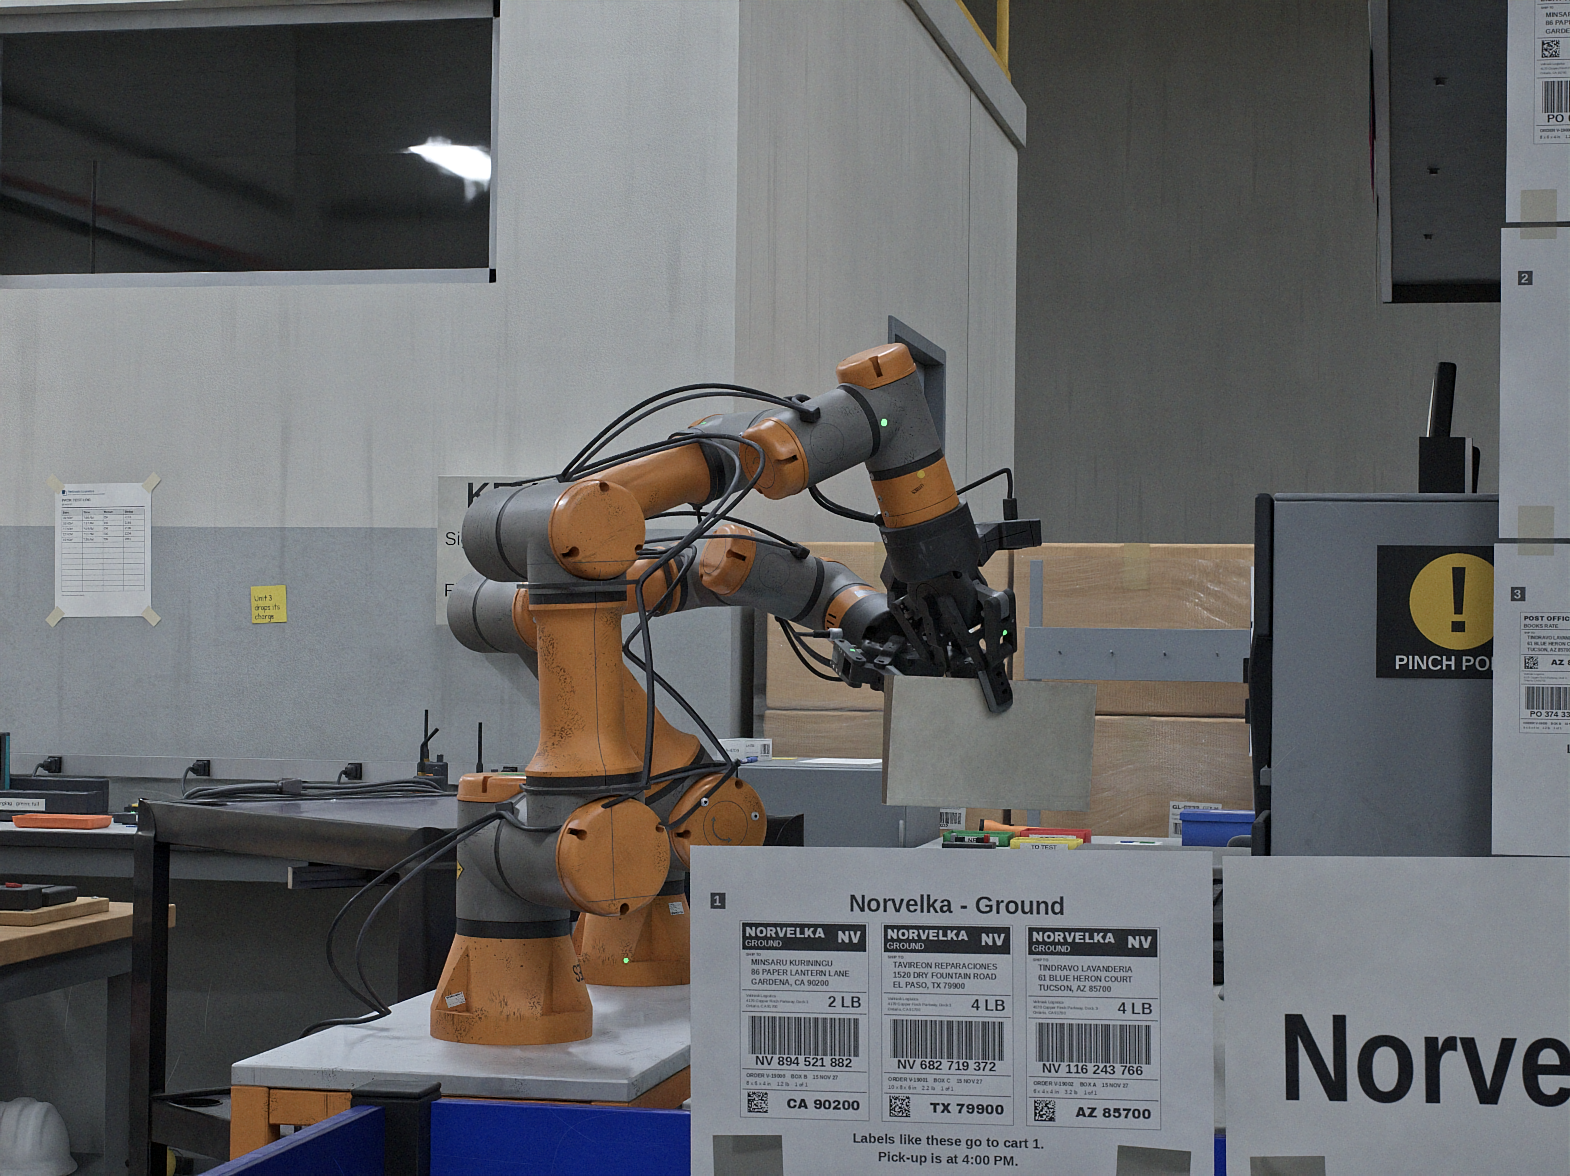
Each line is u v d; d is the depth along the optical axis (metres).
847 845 5.312
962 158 8.941
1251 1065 1.923
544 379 5.978
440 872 3.310
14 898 3.762
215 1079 6.093
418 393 6.033
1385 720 2.112
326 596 6.065
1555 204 2.009
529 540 2.215
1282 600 2.128
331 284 6.156
